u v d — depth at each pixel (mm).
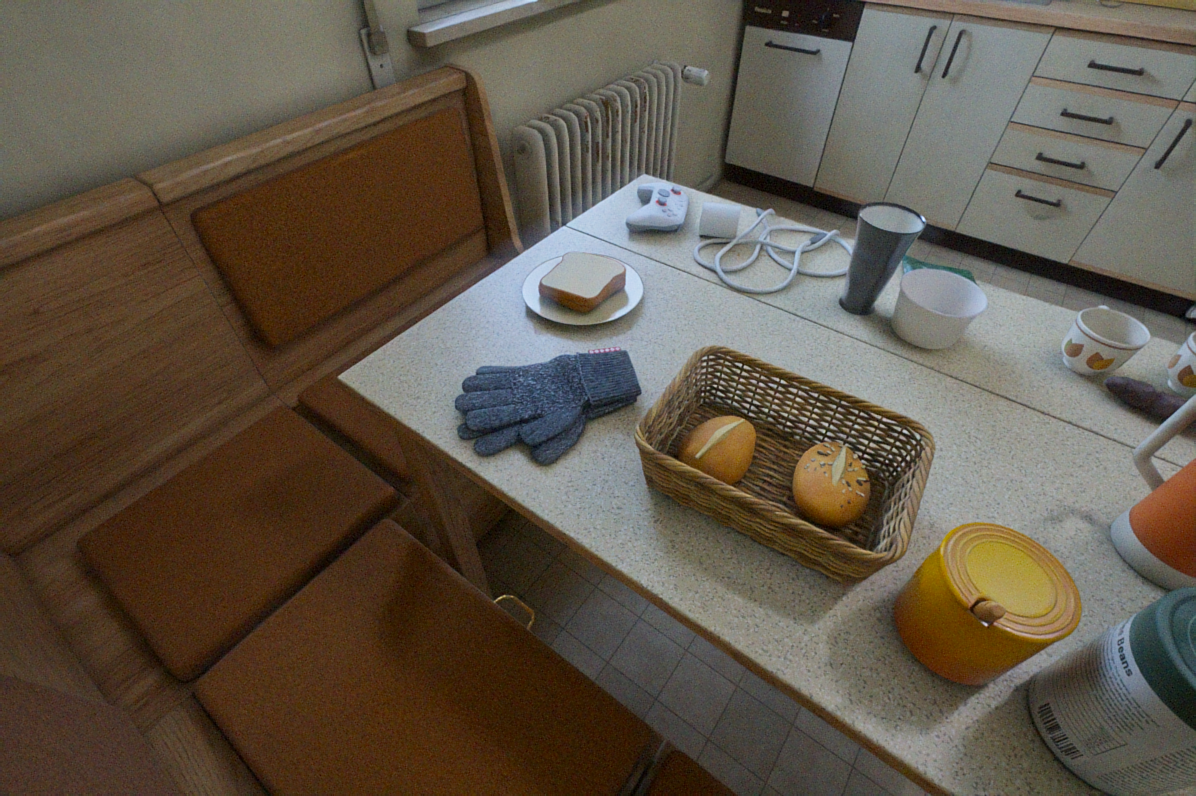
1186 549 515
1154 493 548
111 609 887
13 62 754
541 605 1314
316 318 1176
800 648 514
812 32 2139
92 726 585
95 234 850
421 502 1132
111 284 894
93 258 860
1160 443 542
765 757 1094
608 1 1623
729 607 542
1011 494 626
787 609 540
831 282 911
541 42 1489
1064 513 608
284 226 1053
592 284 842
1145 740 378
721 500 561
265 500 977
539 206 1579
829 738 1114
